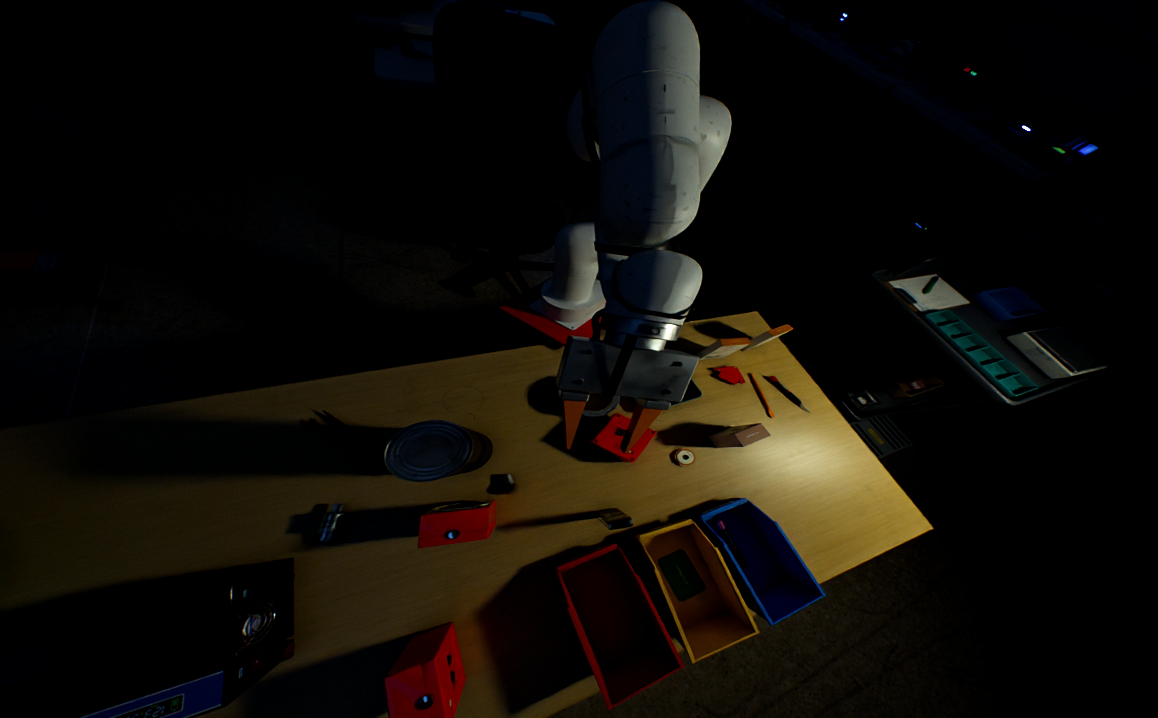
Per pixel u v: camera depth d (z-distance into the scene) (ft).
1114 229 4.624
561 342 2.228
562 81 3.171
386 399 1.938
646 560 1.651
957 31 6.369
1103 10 5.056
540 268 5.411
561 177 4.067
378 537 1.597
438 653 1.250
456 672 1.336
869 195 8.569
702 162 1.133
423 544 1.385
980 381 2.377
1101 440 6.055
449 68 3.194
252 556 1.483
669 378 1.009
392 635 1.429
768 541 1.846
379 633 1.426
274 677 1.310
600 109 0.781
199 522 1.512
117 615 1.148
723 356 2.485
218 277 4.702
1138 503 5.454
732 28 10.408
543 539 1.710
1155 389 5.712
